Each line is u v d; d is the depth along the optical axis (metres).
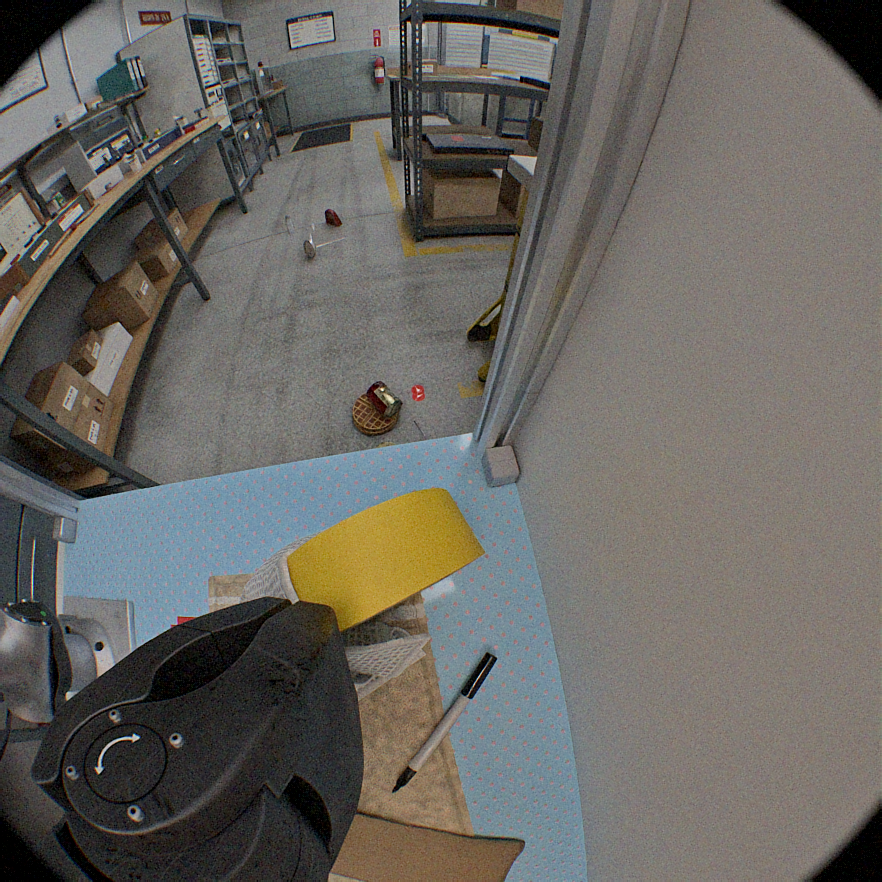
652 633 0.123
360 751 0.101
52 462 0.757
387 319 1.436
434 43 2.293
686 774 0.078
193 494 0.300
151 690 0.056
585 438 0.173
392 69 1.734
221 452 1.158
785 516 0.059
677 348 0.095
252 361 1.340
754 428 0.068
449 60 2.561
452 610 0.266
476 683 0.228
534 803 0.187
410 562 0.155
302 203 2.004
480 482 0.313
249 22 1.286
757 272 0.054
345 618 0.144
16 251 0.384
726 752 0.061
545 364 0.192
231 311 1.487
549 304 0.146
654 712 0.113
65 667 0.142
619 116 0.064
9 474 0.167
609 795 0.139
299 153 2.680
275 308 1.481
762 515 0.067
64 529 0.249
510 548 0.288
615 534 0.154
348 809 0.074
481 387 1.289
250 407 1.242
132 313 1.129
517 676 0.242
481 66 2.015
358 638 0.233
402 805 0.185
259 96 1.913
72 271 0.912
